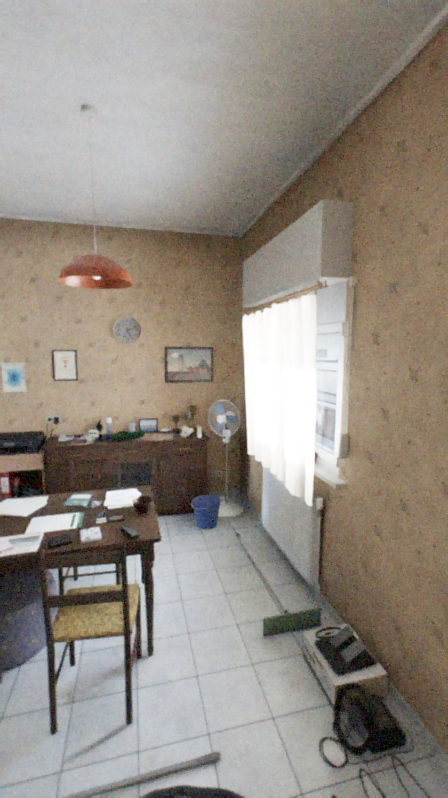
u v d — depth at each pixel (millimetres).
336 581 2449
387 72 1777
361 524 2159
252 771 1603
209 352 4322
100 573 2560
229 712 1859
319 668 1998
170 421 4326
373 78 1843
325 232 2118
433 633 1660
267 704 1901
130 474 4208
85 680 2037
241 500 4470
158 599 2692
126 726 1791
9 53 1699
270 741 1724
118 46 1654
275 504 3223
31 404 3947
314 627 2425
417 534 1733
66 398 4023
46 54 1702
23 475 4002
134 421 4226
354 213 2142
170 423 4328
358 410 2155
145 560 2095
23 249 3753
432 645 1668
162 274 4103
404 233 1761
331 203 2105
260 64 1752
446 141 1521
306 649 2146
